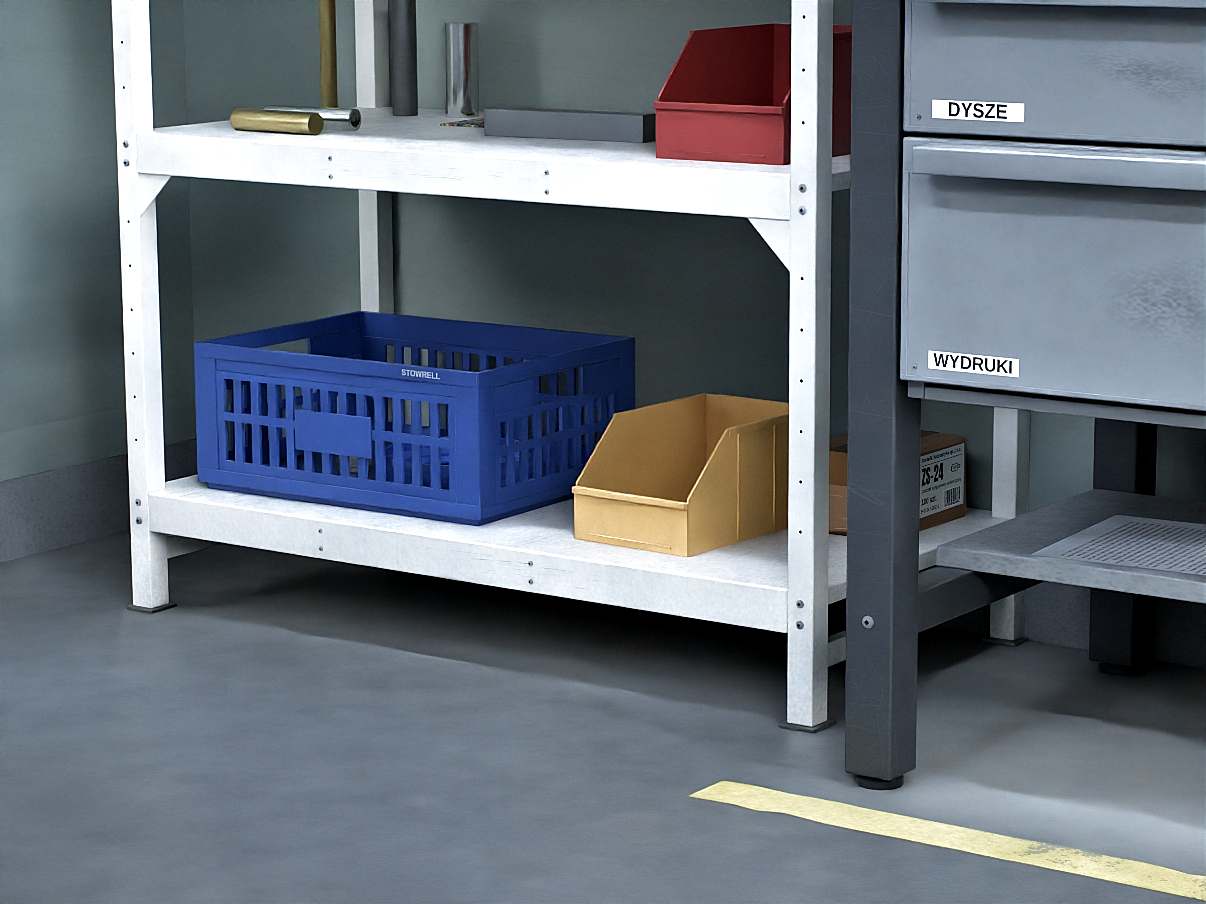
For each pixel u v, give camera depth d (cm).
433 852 271.9
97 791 290.3
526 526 337.7
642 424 338.0
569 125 337.9
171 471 408.6
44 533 390.8
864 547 285.4
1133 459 323.8
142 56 348.6
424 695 322.9
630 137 334.4
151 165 348.3
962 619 348.6
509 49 373.1
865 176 279.1
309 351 372.3
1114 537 302.6
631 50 363.0
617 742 305.4
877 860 269.1
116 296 397.7
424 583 372.9
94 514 397.7
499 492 339.2
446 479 348.5
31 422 387.8
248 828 278.9
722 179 304.7
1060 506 317.3
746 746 303.8
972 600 298.4
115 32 348.3
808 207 299.5
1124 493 323.6
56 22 384.2
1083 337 268.6
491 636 347.3
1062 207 267.8
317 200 394.3
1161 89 260.8
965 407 344.7
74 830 278.7
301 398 371.7
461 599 364.7
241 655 339.6
